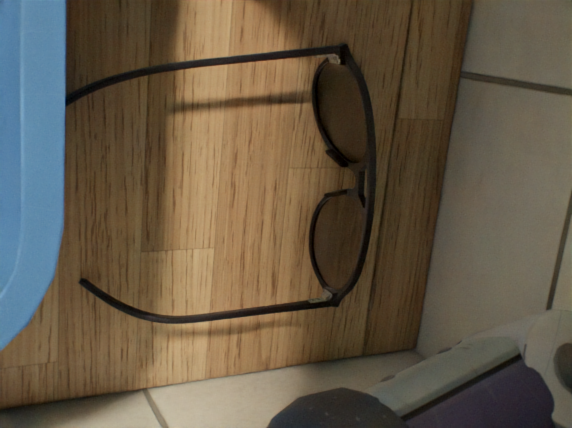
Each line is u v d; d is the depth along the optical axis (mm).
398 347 475
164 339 394
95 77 336
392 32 403
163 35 345
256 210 396
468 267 435
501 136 406
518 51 392
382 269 450
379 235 443
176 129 362
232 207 389
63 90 198
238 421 380
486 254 421
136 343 387
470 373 87
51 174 203
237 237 396
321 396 83
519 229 396
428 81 424
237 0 357
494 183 412
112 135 348
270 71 376
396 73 412
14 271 207
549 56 372
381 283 453
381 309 459
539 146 381
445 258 455
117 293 373
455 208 444
